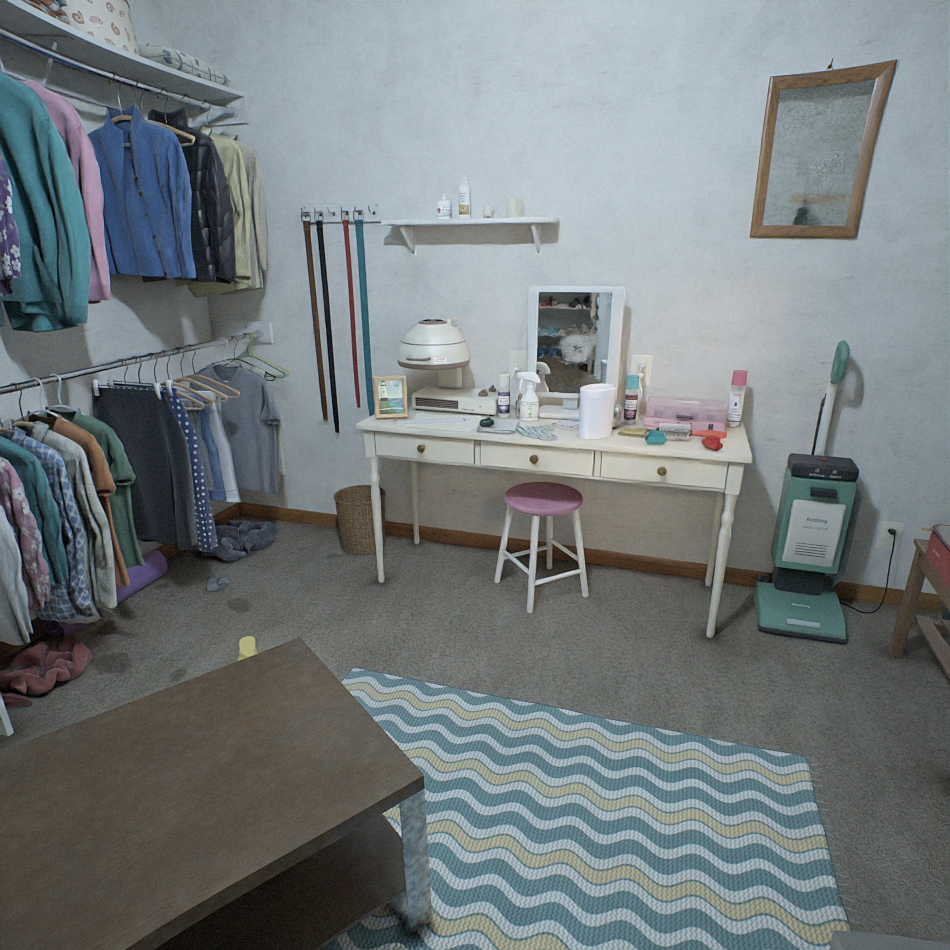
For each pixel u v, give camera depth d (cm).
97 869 105.8
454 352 251.6
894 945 85.6
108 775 124.6
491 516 310.5
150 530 264.4
